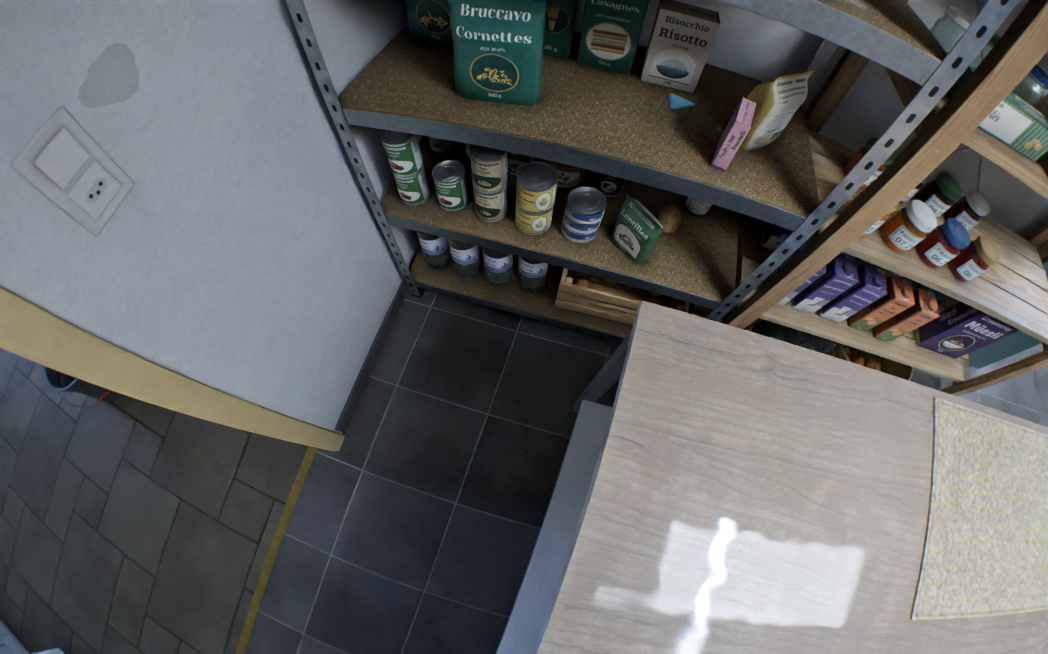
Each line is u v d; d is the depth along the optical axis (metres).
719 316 0.983
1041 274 0.658
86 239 0.359
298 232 0.795
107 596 0.945
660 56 0.671
